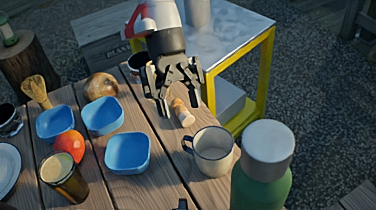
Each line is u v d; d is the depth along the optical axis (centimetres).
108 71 91.7
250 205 39.4
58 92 87.4
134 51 129.4
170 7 54.6
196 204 61.9
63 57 229.3
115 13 204.2
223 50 101.2
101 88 79.4
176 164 66.7
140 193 62.6
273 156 33.0
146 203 60.9
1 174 68.5
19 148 74.1
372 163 140.3
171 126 74.3
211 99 105.8
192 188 62.2
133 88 85.1
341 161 143.6
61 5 294.3
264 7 249.7
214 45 103.6
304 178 140.1
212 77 99.2
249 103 147.7
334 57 197.8
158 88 57.1
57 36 252.5
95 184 65.0
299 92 178.9
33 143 74.8
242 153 35.8
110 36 187.7
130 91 84.6
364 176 136.2
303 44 210.4
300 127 161.1
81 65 219.4
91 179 66.0
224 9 119.6
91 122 76.6
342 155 145.9
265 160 32.8
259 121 36.6
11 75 172.5
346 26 203.3
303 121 163.6
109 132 73.0
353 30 203.7
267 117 168.3
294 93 178.7
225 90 141.4
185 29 112.2
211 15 117.3
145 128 74.7
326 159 145.6
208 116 75.3
